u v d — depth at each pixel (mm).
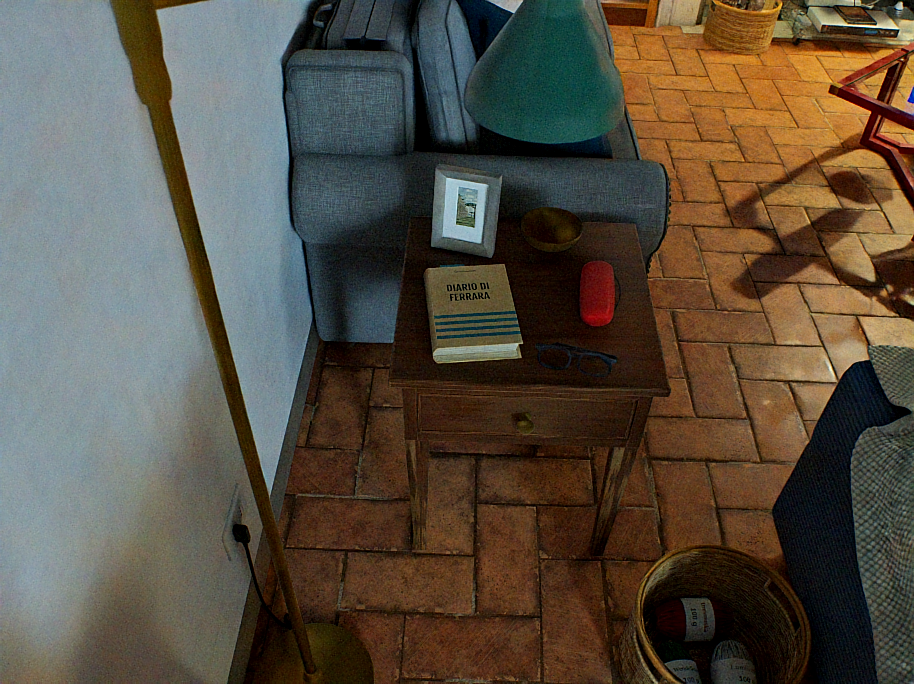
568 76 769
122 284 915
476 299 1383
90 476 849
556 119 776
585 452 1899
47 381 754
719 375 2088
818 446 1461
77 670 825
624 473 1480
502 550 1706
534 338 1367
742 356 2140
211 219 1225
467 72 1798
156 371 1027
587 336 1373
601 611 1608
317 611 1597
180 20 1056
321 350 2129
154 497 1032
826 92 3268
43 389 747
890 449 1203
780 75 3368
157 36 616
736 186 2736
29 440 724
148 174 977
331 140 1681
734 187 2731
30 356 722
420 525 1632
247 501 1487
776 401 2025
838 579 1353
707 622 1505
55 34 738
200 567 1225
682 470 1865
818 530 1443
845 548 1332
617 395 1298
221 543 1331
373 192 1670
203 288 793
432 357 1331
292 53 1714
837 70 3423
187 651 1171
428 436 1418
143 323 980
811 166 2843
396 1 1817
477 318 1349
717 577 1561
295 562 1676
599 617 1598
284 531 1729
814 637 1435
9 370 688
